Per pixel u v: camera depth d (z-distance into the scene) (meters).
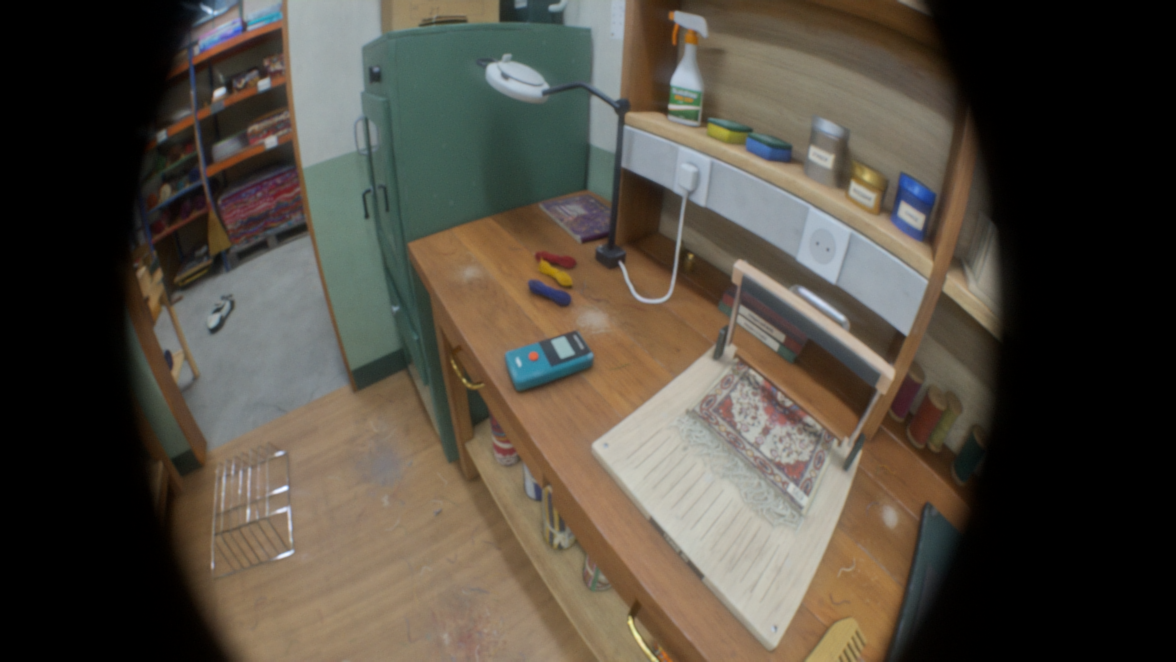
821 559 0.374
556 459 0.518
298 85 1.037
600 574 0.898
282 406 1.581
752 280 0.504
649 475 0.479
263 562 0.968
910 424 0.509
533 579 1.150
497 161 1.099
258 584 0.900
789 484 0.441
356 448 1.478
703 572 0.375
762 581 0.354
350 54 1.126
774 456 0.480
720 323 0.774
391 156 0.910
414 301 1.116
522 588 1.123
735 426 0.526
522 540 1.065
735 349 0.681
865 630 0.279
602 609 0.909
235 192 2.448
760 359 0.688
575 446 0.536
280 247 2.946
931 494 0.396
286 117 2.570
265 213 2.747
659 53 0.822
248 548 0.990
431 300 1.071
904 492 0.418
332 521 1.197
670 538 0.414
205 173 2.124
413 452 1.506
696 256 1.002
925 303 0.384
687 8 0.785
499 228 1.077
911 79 0.403
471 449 1.310
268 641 0.758
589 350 0.647
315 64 1.049
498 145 1.078
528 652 0.957
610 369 0.658
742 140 0.689
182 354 1.458
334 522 1.196
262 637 0.757
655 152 0.777
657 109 0.898
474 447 1.318
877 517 0.399
